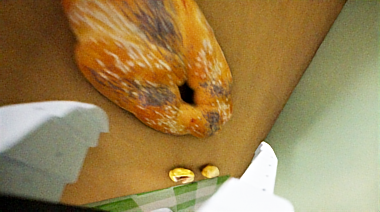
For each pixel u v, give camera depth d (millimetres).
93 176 96
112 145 88
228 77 82
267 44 101
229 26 78
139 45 51
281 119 198
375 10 109
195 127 94
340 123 154
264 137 222
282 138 210
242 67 103
